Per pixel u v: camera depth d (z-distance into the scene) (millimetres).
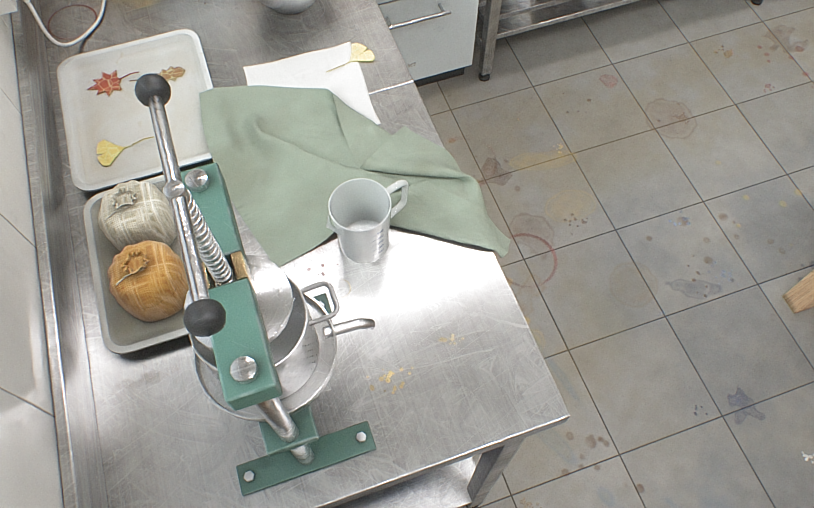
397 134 1094
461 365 922
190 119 1123
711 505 1636
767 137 2149
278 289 658
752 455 1690
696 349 1822
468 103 2231
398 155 1070
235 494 847
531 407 894
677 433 1719
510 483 1667
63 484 769
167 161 490
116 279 891
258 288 659
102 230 948
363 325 799
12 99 1010
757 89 2242
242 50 1199
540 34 2371
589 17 2406
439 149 1088
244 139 1105
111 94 1150
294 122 1120
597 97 2235
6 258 818
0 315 757
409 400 901
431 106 2227
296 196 1052
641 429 1724
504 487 1663
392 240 1015
